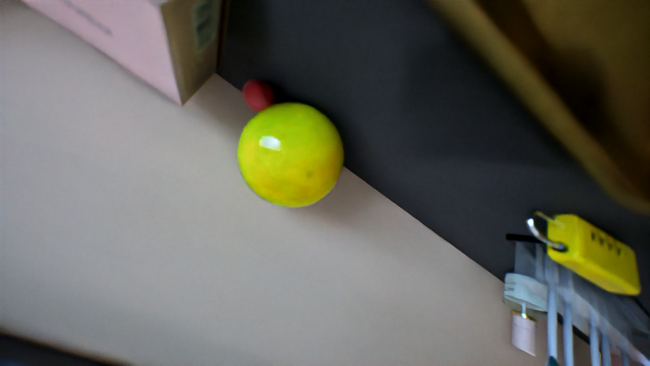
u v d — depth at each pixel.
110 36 0.103
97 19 0.095
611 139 0.074
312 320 0.173
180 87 0.122
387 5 0.080
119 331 0.124
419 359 0.211
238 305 0.152
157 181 0.146
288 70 0.133
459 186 0.154
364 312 0.194
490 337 0.263
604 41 0.061
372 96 0.120
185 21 0.087
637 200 0.080
